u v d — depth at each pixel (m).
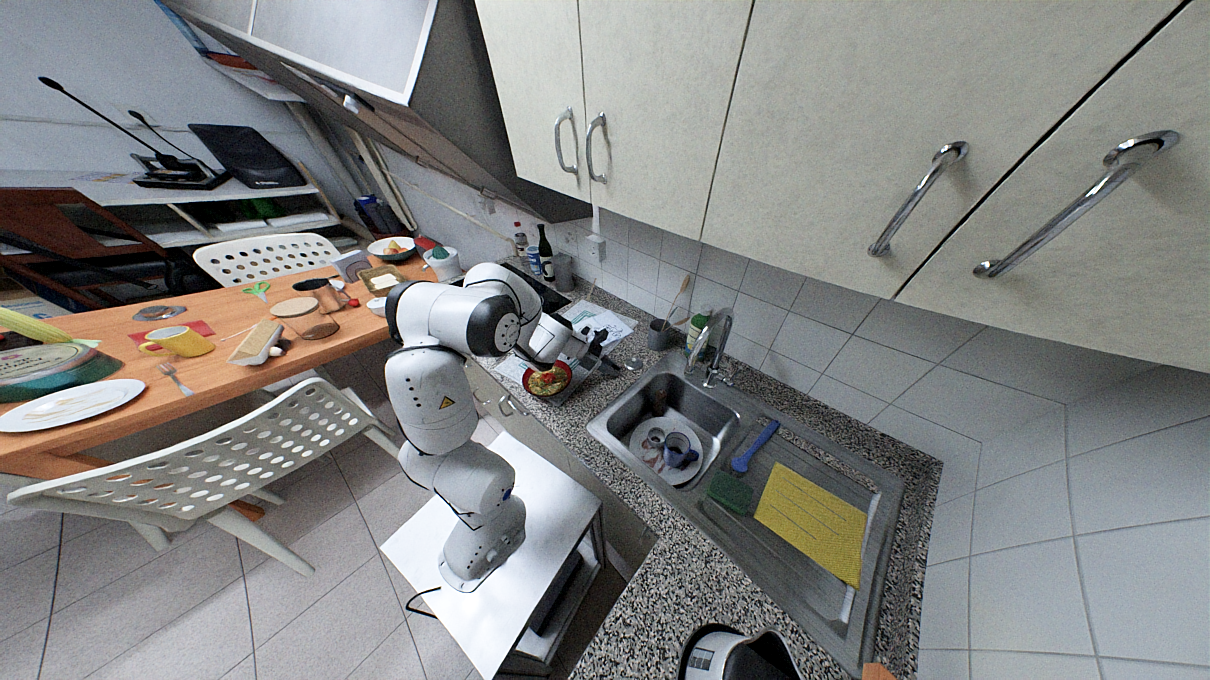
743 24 0.406
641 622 0.628
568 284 1.447
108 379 1.302
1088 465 0.538
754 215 0.496
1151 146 0.298
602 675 0.584
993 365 0.667
